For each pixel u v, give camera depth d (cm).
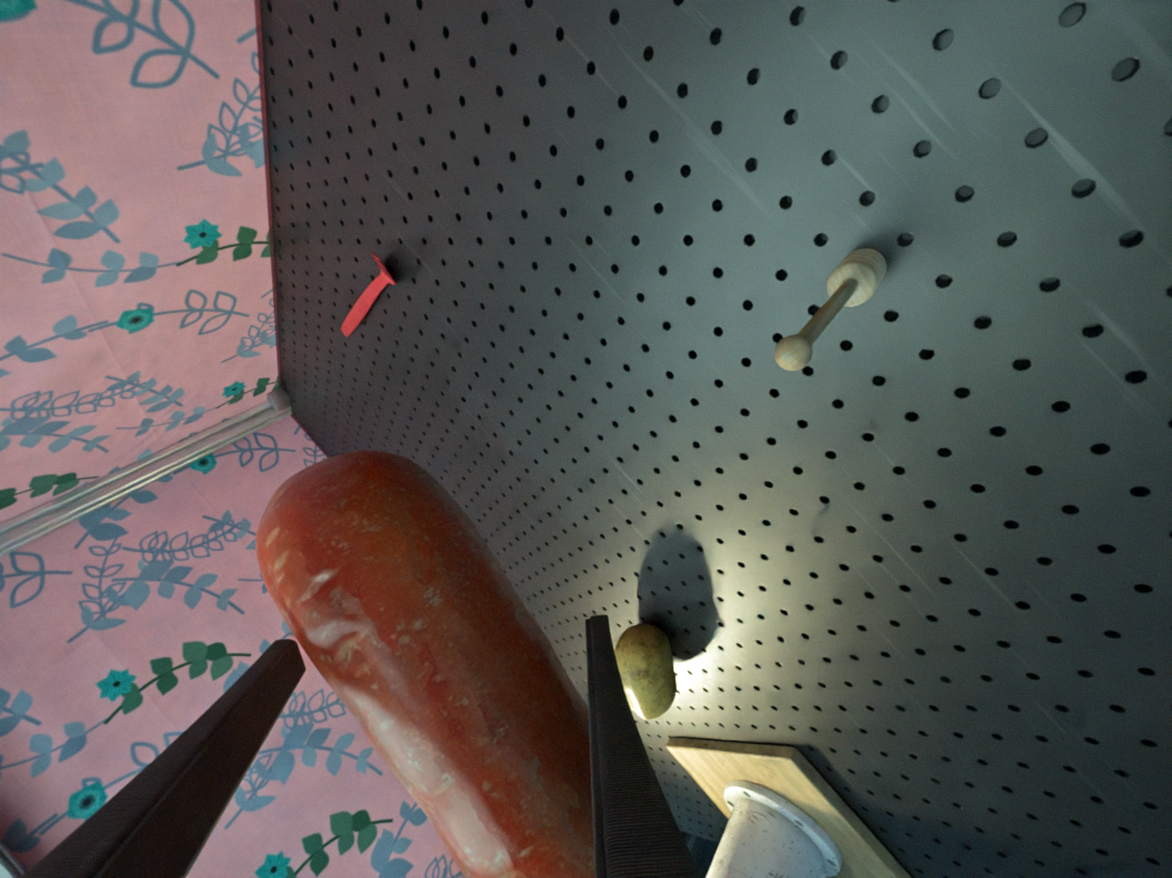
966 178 19.7
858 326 24.9
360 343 59.1
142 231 46.9
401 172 39.3
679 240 28.3
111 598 67.9
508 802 7.7
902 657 34.1
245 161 48.7
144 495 74.7
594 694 8.1
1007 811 35.6
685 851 5.6
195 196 47.9
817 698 41.9
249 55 41.5
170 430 73.7
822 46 20.2
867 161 21.3
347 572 8.4
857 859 48.6
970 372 23.0
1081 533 23.7
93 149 38.9
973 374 23.0
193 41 38.0
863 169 21.5
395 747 8.0
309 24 37.0
